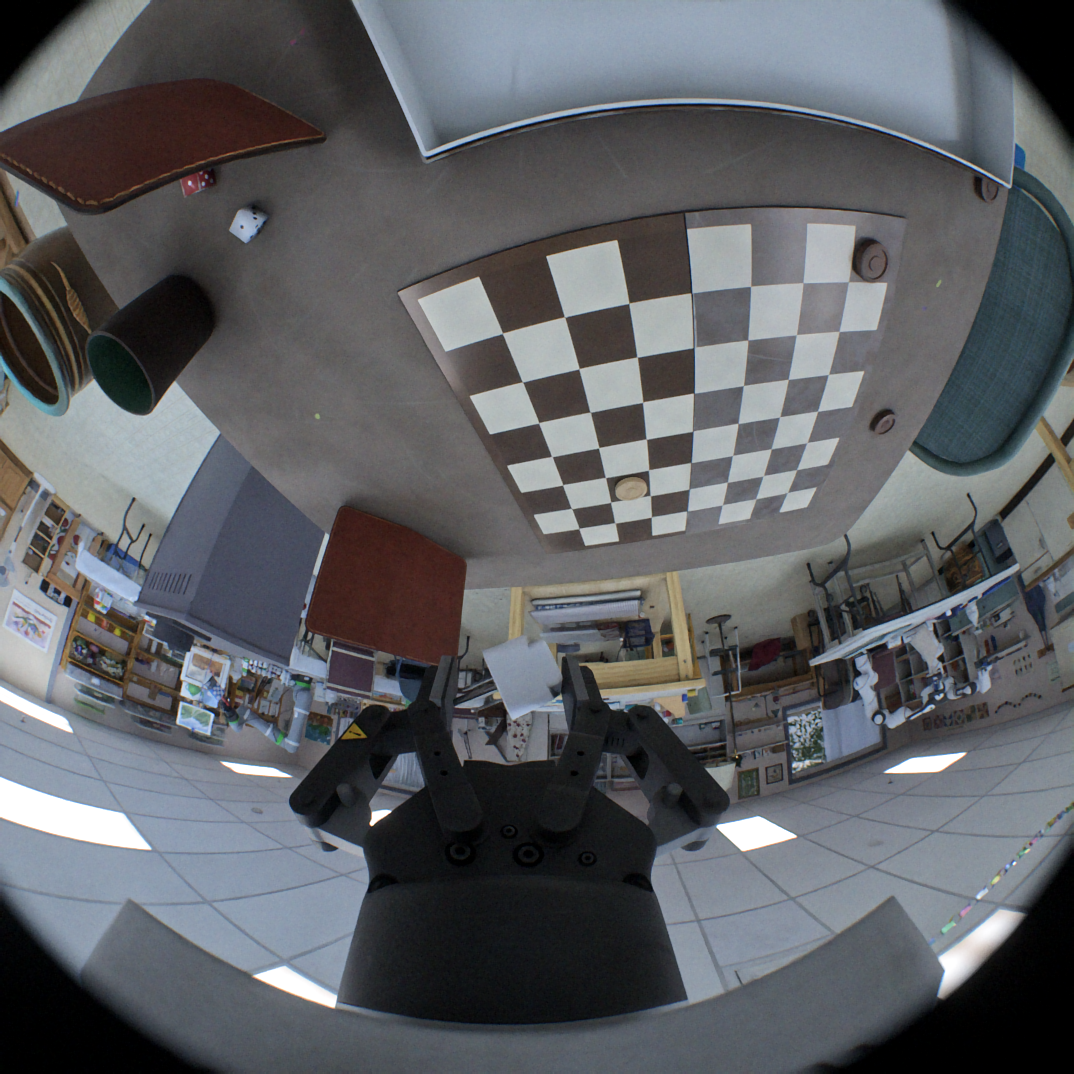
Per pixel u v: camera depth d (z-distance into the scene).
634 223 0.163
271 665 2.254
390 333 0.229
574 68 0.094
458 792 0.081
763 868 1.389
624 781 3.925
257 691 4.690
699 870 1.699
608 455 0.319
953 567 2.012
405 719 0.125
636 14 0.063
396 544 0.416
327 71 0.086
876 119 0.062
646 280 0.191
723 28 0.058
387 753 0.118
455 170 0.144
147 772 1.671
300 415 0.289
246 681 4.482
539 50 0.087
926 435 0.301
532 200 0.159
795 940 0.490
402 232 0.172
